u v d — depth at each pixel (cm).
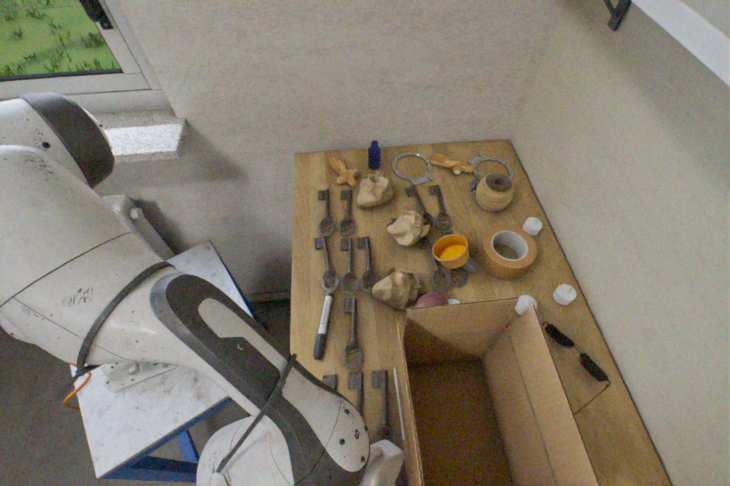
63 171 29.2
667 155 53.8
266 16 71.1
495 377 59.7
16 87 82.2
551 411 43.4
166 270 31.0
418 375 64.9
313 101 87.8
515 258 79.2
